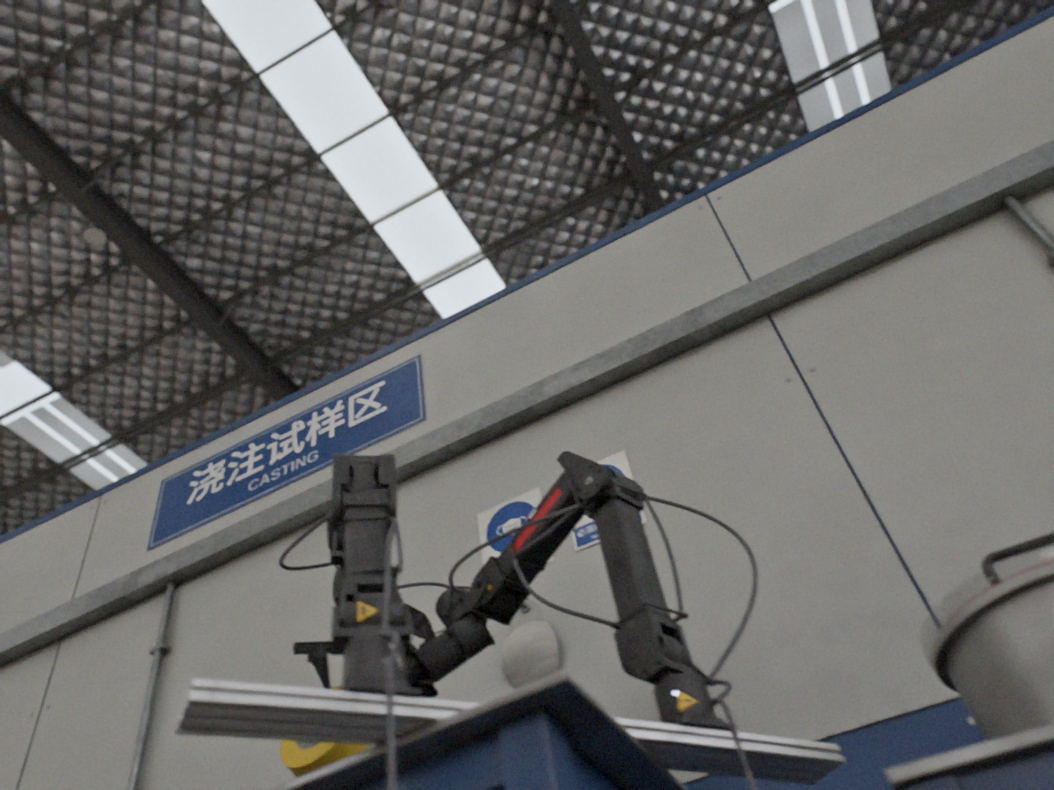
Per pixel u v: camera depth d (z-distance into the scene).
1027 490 1.545
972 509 1.565
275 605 2.209
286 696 0.839
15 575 2.818
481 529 2.041
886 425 1.735
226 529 2.398
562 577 1.862
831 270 1.979
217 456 2.711
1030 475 1.558
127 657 2.346
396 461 2.248
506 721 0.881
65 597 2.630
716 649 1.617
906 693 1.438
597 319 2.300
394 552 2.130
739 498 1.783
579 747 0.937
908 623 1.498
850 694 1.472
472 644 1.378
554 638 1.756
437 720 0.884
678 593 1.174
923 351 1.799
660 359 2.094
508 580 1.362
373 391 2.551
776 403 1.882
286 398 2.731
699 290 2.192
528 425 2.181
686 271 2.255
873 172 2.164
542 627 1.775
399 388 2.503
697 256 2.270
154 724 2.155
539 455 2.103
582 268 2.456
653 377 2.086
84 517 2.844
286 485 2.474
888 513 1.626
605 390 2.133
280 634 2.141
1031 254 1.826
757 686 1.545
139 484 2.818
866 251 1.957
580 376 2.128
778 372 1.929
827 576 1.606
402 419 2.414
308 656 1.351
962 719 1.384
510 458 2.141
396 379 2.535
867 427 1.751
